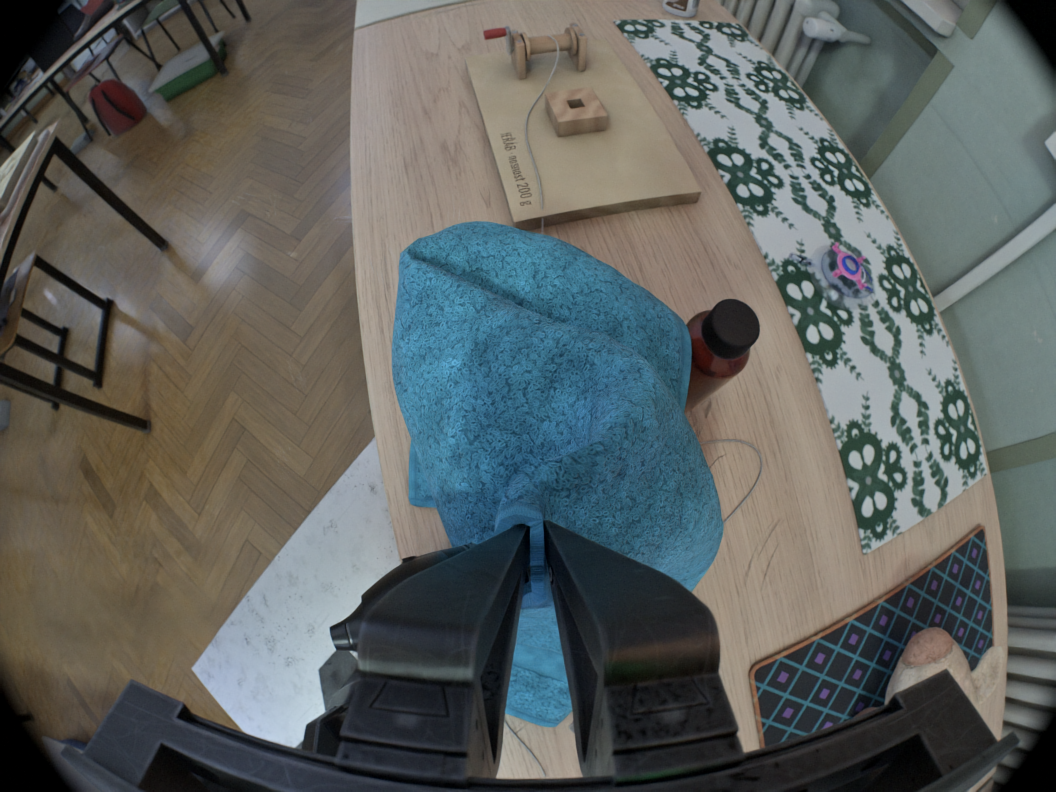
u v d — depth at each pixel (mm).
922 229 545
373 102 458
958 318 517
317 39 1606
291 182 1320
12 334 708
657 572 87
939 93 388
